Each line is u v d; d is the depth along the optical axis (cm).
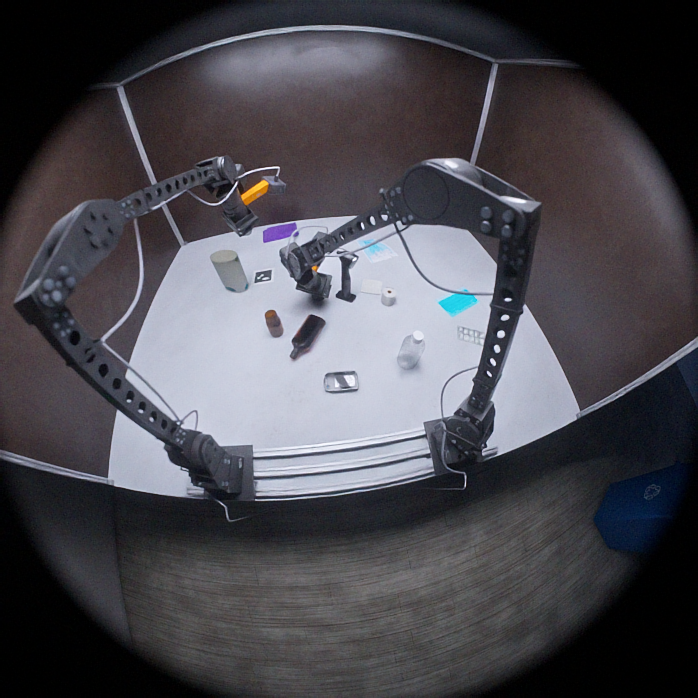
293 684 47.1
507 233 15.1
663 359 24.6
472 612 74.5
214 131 62.4
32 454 20.1
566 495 107.5
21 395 20.5
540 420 55.9
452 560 97.5
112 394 18.7
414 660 58.3
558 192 49.0
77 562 46.3
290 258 52.2
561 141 37.3
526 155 55.0
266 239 99.4
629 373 36.3
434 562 98.1
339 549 105.2
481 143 75.4
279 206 102.4
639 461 103.4
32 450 20.5
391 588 90.8
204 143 65.5
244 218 53.1
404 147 82.4
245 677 46.1
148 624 54.3
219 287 84.9
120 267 60.8
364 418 58.5
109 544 78.5
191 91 43.1
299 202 102.5
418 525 111.6
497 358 27.0
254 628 71.5
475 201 15.7
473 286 85.4
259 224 108.8
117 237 16.2
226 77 43.2
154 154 60.1
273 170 85.6
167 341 71.2
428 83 53.9
